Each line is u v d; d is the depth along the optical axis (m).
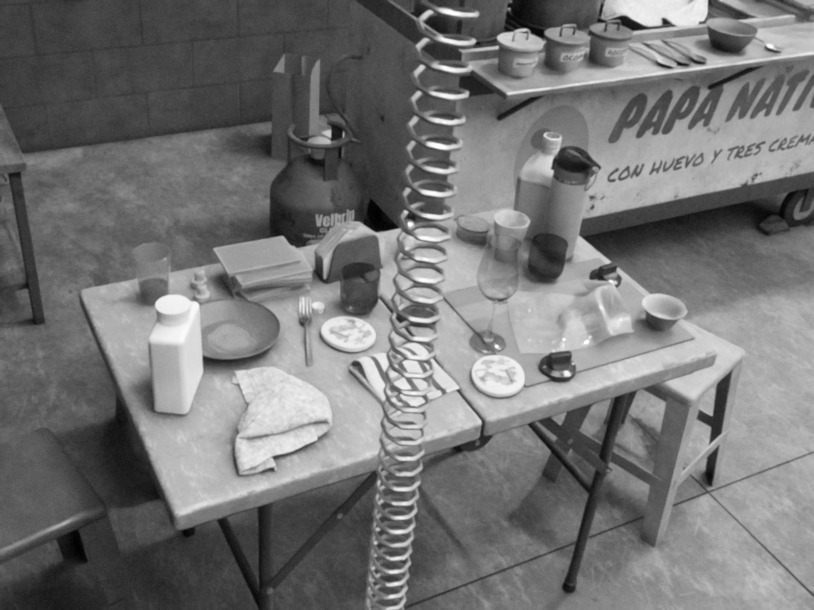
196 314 1.615
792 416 2.901
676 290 3.430
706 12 3.274
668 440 2.297
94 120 3.929
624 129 3.028
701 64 2.734
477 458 2.638
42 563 2.230
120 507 2.388
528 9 2.997
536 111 2.817
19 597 2.149
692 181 3.321
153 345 1.542
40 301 2.923
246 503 1.509
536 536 2.423
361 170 3.322
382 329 1.876
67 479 1.848
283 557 2.302
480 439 1.730
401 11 2.833
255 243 1.986
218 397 1.673
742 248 3.719
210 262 3.328
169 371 1.571
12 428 2.584
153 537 2.319
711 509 2.552
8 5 3.539
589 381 1.796
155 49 3.887
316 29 4.171
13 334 2.913
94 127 3.945
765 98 3.262
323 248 1.974
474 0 2.778
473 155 2.796
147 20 3.808
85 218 3.498
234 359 1.762
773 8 3.339
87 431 2.598
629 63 2.691
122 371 1.708
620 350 1.878
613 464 2.663
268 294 1.919
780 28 3.074
